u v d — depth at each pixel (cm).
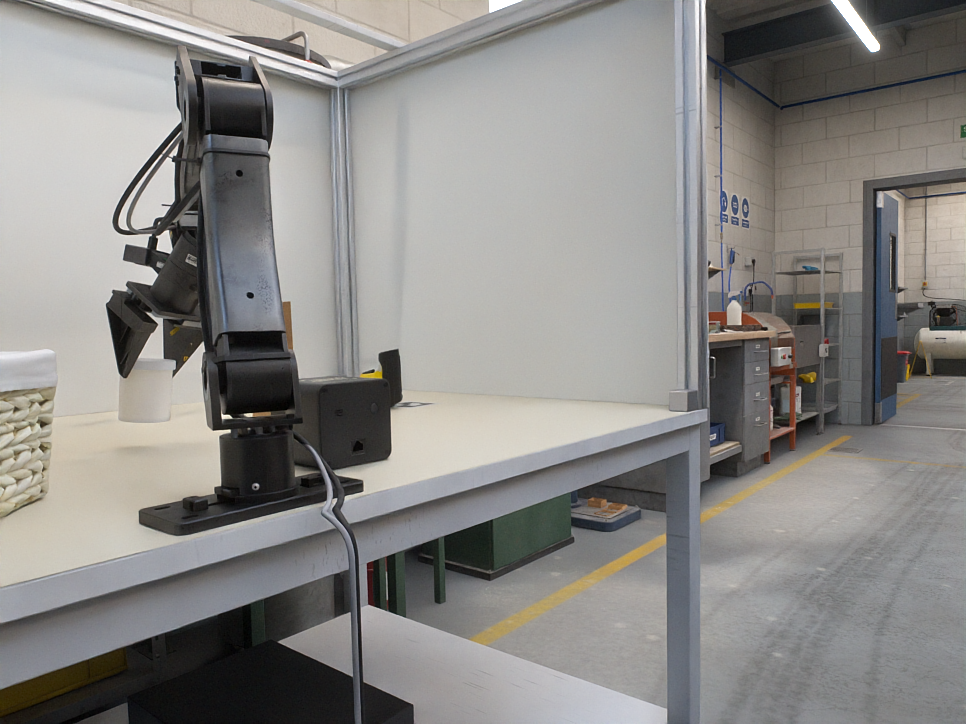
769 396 480.1
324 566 65.7
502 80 154.6
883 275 642.8
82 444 103.0
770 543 311.8
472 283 163.6
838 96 635.0
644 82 133.5
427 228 171.6
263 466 61.8
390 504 70.5
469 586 269.3
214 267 65.1
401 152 175.7
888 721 171.8
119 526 58.7
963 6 474.2
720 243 580.4
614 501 385.0
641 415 121.0
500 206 157.0
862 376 641.4
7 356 61.5
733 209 599.1
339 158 184.7
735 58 573.4
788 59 665.4
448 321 169.1
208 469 82.3
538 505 297.8
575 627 230.6
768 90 663.2
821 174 653.8
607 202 140.0
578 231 144.7
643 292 136.3
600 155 140.4
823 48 641.4
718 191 574.6
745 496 395.7
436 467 80.6
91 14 137.6
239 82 68.9
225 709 103.4
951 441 550.1
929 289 1193.2
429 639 170.5
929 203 1185.3
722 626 228.5
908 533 320.5
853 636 218.5
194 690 109.1
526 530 291.6
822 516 351.9
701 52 124.6
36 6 133.3
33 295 134.6
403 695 144.6
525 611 244.5
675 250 131.6
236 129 68.2
